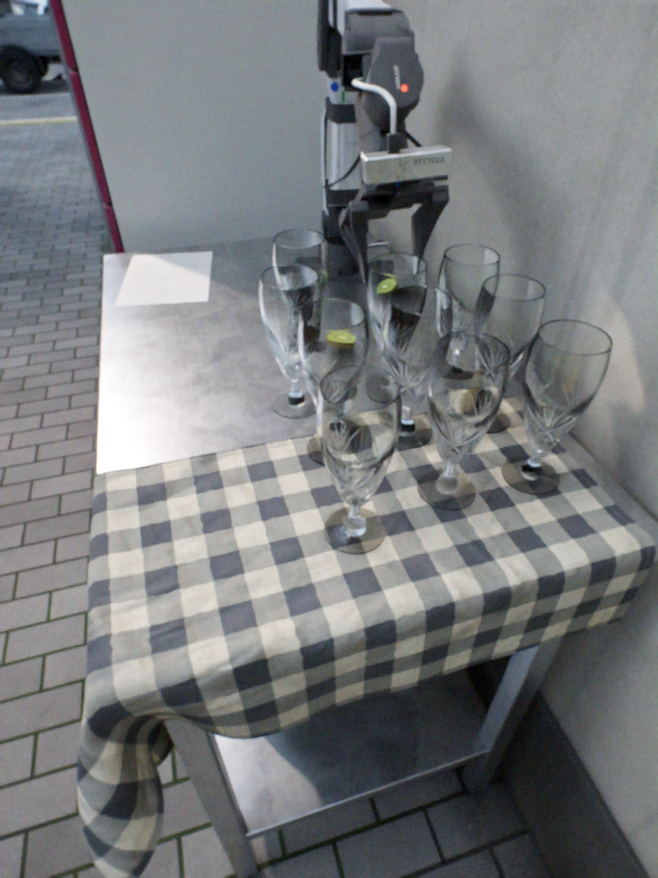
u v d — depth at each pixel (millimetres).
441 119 945
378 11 631
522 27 709
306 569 560
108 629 504
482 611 547
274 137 1204
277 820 931
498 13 749
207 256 1179
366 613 518
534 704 999
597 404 709
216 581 549
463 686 1105
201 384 813
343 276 1077
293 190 1286
